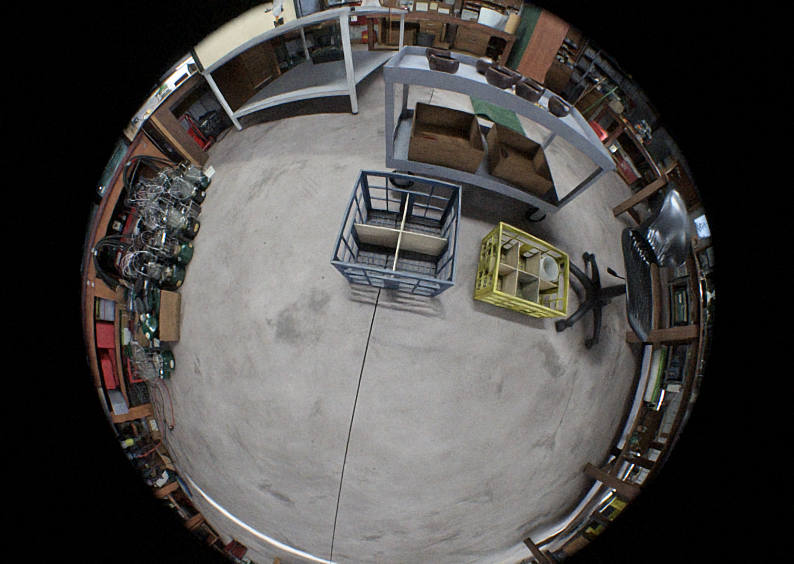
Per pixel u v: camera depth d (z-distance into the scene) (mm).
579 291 834
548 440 683
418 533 546
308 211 851
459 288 810
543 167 666
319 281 797
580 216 931
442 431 705
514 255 747
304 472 631
